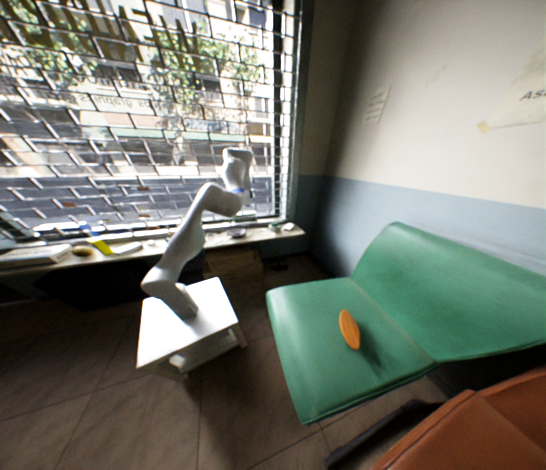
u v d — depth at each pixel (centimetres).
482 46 42.5
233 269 118.9
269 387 73.5
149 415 65.0
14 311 107.3
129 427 62.1
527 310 35.0
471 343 42.6
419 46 54.0
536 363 46.3
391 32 60.4
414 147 62.0
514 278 37.3
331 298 72.2
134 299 113.8
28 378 75.2
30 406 66.9
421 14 51.8
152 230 112.0
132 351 86.3
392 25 59.6
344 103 87.4
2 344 88.5
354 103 81.7
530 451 35.0
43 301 114.9
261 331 97.3
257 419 64.4
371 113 74.4
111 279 97.3
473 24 43.0
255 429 62.1
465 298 43.6
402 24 56.8
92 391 71.4
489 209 47.9
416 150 61.6
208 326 63.6
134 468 53.9
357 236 101.4
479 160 47.5
